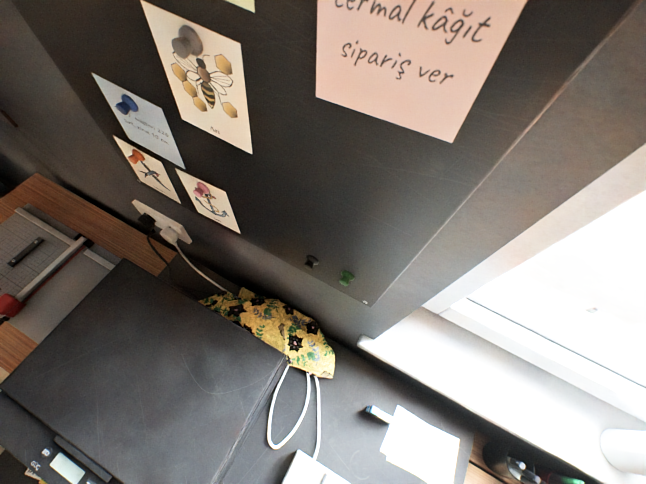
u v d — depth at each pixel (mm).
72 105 487
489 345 688
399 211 280
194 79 277
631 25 131
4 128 834
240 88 257
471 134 190
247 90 256
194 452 495
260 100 257
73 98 465
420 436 686
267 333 719
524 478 616
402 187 255
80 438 493
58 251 848
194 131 347
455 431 697
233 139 320
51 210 924
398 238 314
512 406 630
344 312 626
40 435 508
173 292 620
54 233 865
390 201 276
